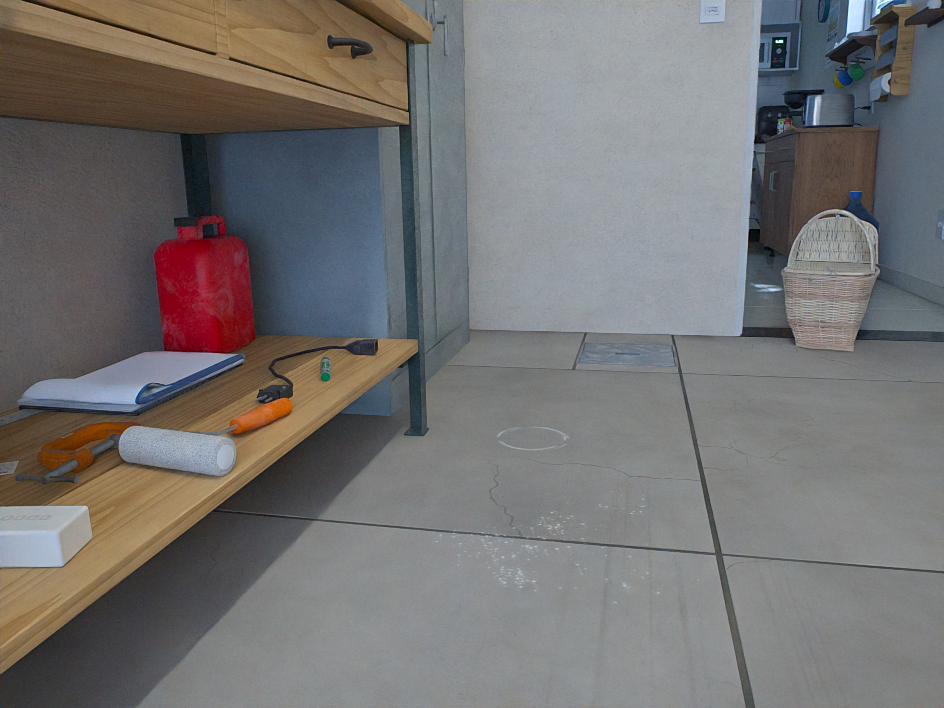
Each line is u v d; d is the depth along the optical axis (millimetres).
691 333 2731
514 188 2754
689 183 2615
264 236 1807
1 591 646
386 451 1597
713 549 1145
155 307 1643
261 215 1797
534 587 1049
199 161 1699
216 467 884
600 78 2602
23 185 1274
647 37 2539
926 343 2522
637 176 2649
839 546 1145
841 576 1058
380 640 932
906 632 923
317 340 1686
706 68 2520
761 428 1696
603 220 2709
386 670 874
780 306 3305
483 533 1217
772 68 6503
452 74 2328
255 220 1803
